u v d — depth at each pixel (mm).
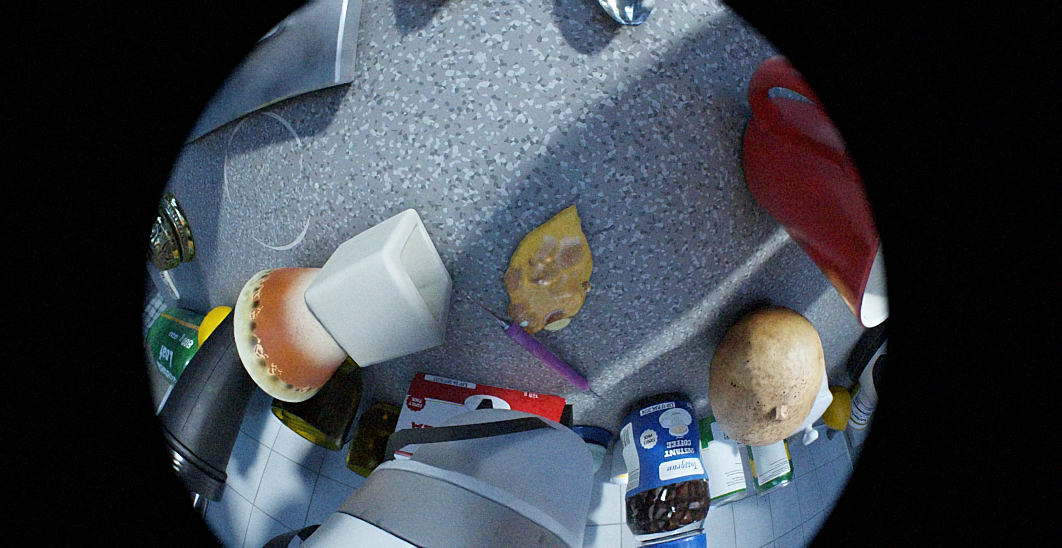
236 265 180
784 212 81
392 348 135
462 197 140
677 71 81
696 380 229
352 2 54
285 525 212
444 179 134
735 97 80
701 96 86
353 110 105
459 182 134
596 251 155
